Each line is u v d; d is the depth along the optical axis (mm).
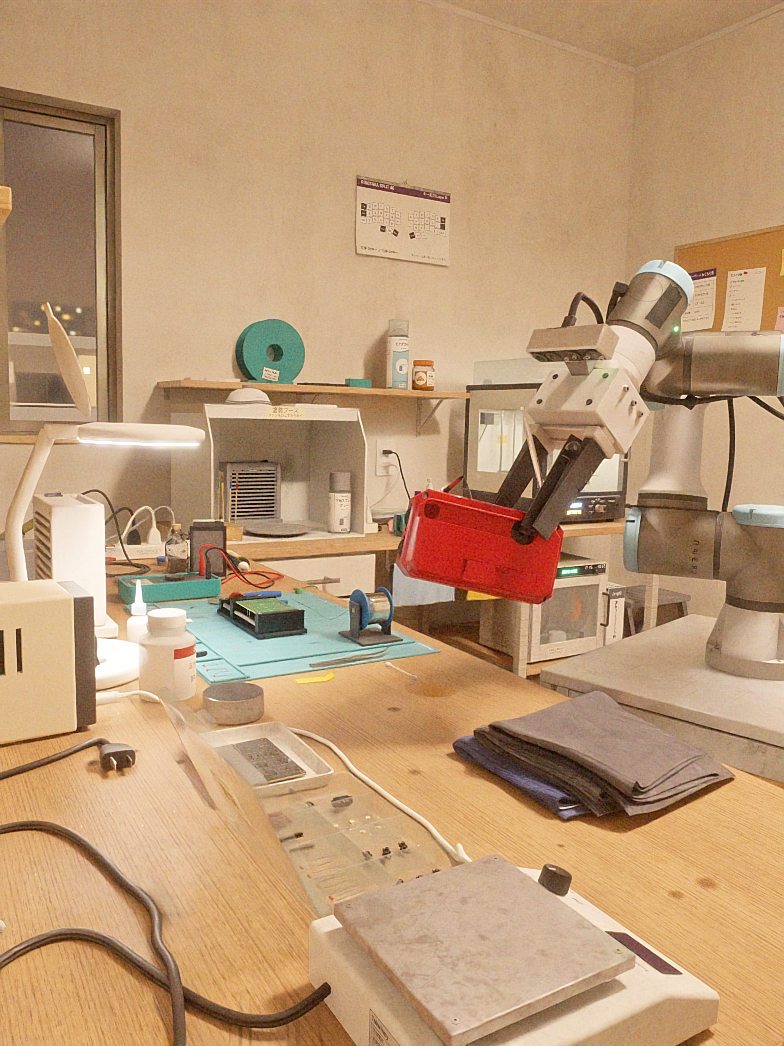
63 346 865
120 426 876
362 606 1068
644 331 804
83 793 632
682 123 2982
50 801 617
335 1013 397
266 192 2467
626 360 793
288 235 2519
